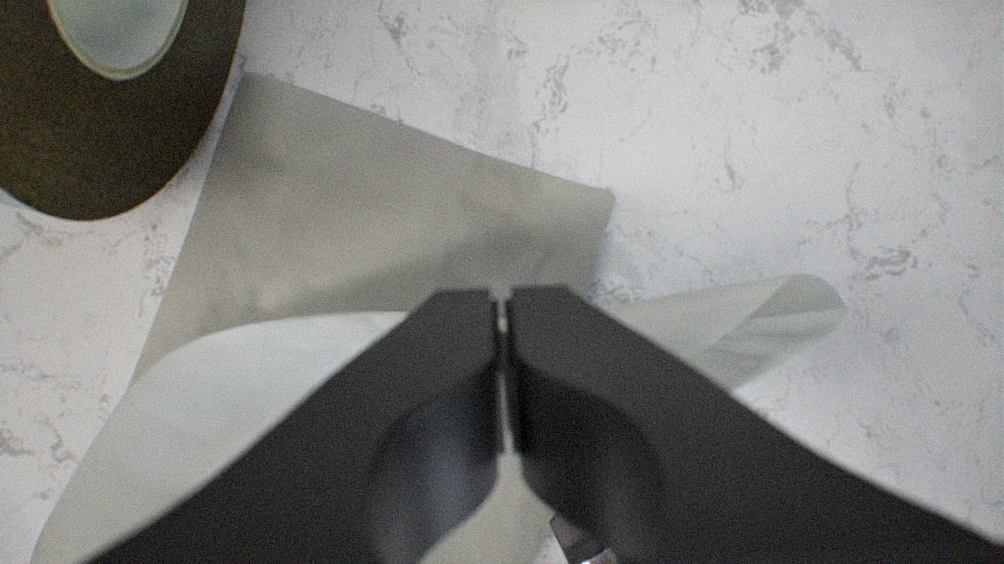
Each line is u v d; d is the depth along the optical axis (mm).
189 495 74
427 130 258
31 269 255
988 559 52
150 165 224
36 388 252
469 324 105
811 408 247
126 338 253
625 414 84
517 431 104
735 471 75
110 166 205
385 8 262
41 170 178
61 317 254
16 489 249
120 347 252
